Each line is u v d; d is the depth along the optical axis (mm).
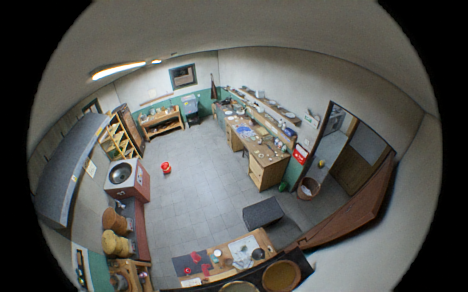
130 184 2006
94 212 1158
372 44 104
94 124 1284
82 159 846
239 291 440
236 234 2066
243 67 2631
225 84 4026
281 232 2023
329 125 3559
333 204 2249
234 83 3386
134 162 2447
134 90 3173
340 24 113
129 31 130
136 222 1809
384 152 1282
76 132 906
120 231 1371
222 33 514
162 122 4456
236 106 3313
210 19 239
